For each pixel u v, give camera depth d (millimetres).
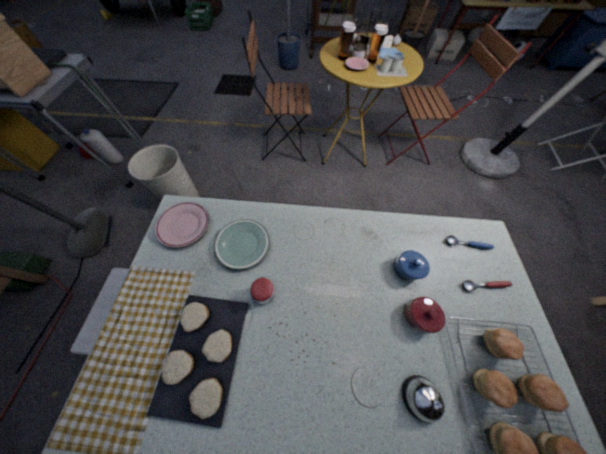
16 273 1171
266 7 3521
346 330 514
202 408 417
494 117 2132
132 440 418
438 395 422
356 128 2043
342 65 1202
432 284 569
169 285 564
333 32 3069
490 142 1849
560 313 1246
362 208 1597
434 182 1722
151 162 1391
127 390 456
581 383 1085
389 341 503
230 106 2205
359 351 493
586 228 1521
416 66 1200
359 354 490
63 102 2228
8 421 1006
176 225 647
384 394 455
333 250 615
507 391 410
